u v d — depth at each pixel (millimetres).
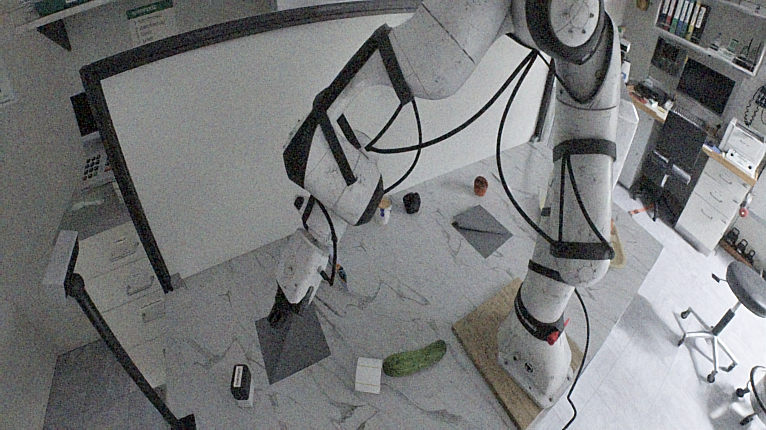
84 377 1323
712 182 1965
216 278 865
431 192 1181
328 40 780
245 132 774
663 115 2337
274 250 955
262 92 752
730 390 1316
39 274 1152
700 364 1465
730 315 1334
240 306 807
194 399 621
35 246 1095
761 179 1835
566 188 466
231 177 807
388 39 401
